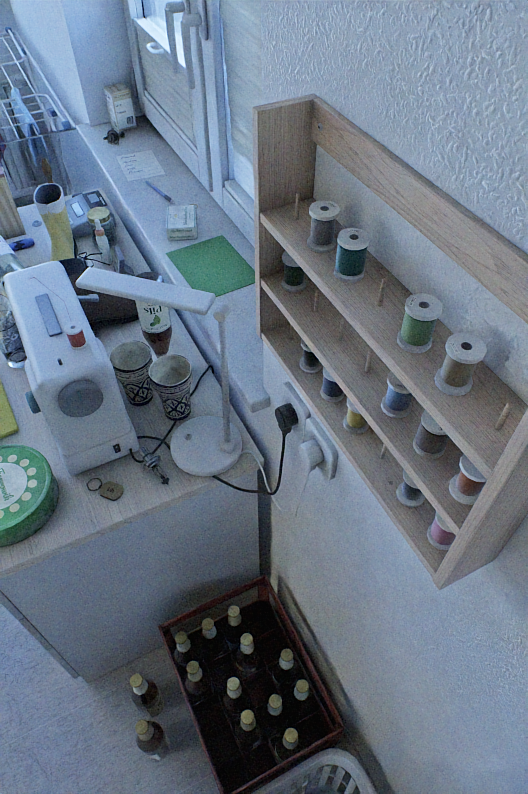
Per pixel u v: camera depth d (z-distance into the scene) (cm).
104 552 115.1
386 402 55.5
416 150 46.3
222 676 159.6
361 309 52.1
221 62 114.5
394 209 50.2
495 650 63.0
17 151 279.4
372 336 49.8
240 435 120.4
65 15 153.9
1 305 145.1
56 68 196.9
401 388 52.4
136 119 179.4
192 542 129.5
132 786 144.1
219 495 120.3
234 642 154.8
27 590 111.7
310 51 55.0
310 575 124.7
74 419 103.3
